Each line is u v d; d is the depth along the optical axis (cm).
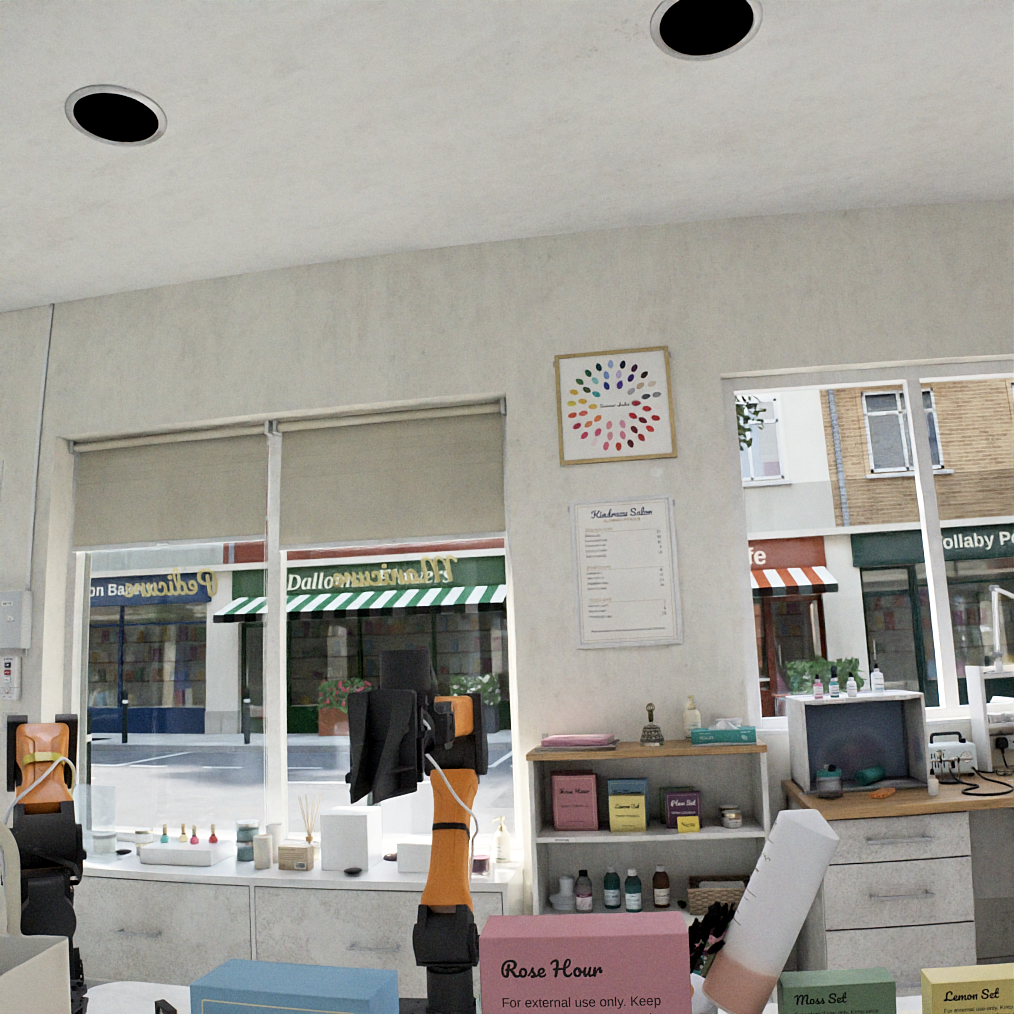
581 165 291.1
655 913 61.0
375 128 264.1
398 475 344.1
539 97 252.6
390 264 349.0
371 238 336.2
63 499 362.9
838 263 320.6
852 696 262.1
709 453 314.9
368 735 81.7
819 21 219.6
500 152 281.3
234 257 344.2
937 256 315.2
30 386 366.7
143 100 238.0
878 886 225.5
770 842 86.5
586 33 224.7
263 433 357.5
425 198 308.4
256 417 350.1
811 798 248.8
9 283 348.7
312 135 265.4
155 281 360.1
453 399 339.3
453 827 112.7
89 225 308.4
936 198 314.8
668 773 294.4
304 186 295.1
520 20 218.7
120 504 361.5
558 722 305.5
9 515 356.3
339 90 243.9
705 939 87.5
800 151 284.2
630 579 309.7
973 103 254.3
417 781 82.4
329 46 224.4
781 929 82.5
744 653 306.8
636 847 291.4
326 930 271.5
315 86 241.2
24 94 229.7
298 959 271.0
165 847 298.2
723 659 300.8
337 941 270.3
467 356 336.3
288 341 349.7
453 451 342.7
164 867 290.6
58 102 235.5
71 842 84.3
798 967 273.3
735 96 253.8
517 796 311.1
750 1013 81.7
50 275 345.4
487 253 343.2
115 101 237.6
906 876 224.8
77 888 286.8
